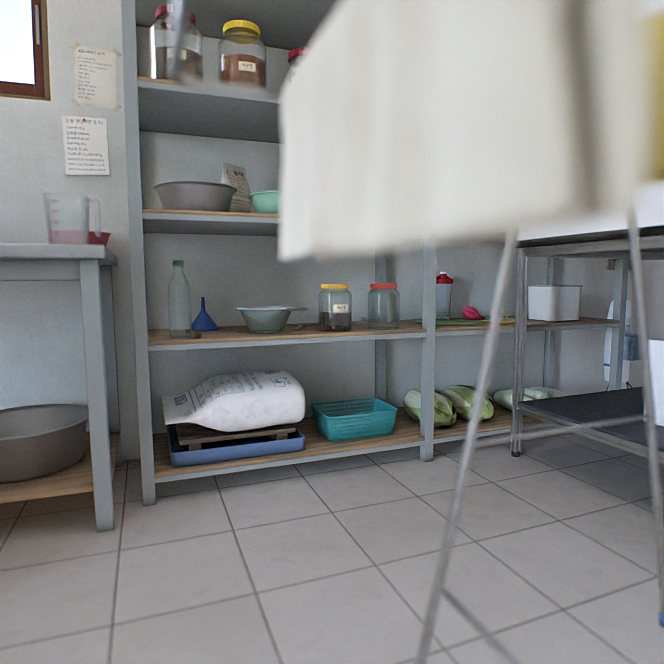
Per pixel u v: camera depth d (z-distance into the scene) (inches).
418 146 10.73
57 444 55.08
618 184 7.65
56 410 65.06
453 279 93.00
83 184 69.05
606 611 39.49
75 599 41.48
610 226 57.02
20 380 68.61
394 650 35.67
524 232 9.62
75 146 68.17
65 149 67.77
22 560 47.33
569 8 7.82
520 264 72.25
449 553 28.64
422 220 10.93
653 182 16.77
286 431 67.56
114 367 70.42
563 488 63.60
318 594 42.33
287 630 37.86
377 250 15.02
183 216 57.71
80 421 57.61
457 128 9.07
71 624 38.35
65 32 66.29
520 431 74.92
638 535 51.39
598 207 8.00
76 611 39.92
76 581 44.05
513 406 75.00
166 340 59.17
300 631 37.74
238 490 63.90
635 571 44.93
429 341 71.63
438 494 62.32
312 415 85.30
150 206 72.56
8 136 65.16
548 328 79.73
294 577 44.83
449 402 78.08
